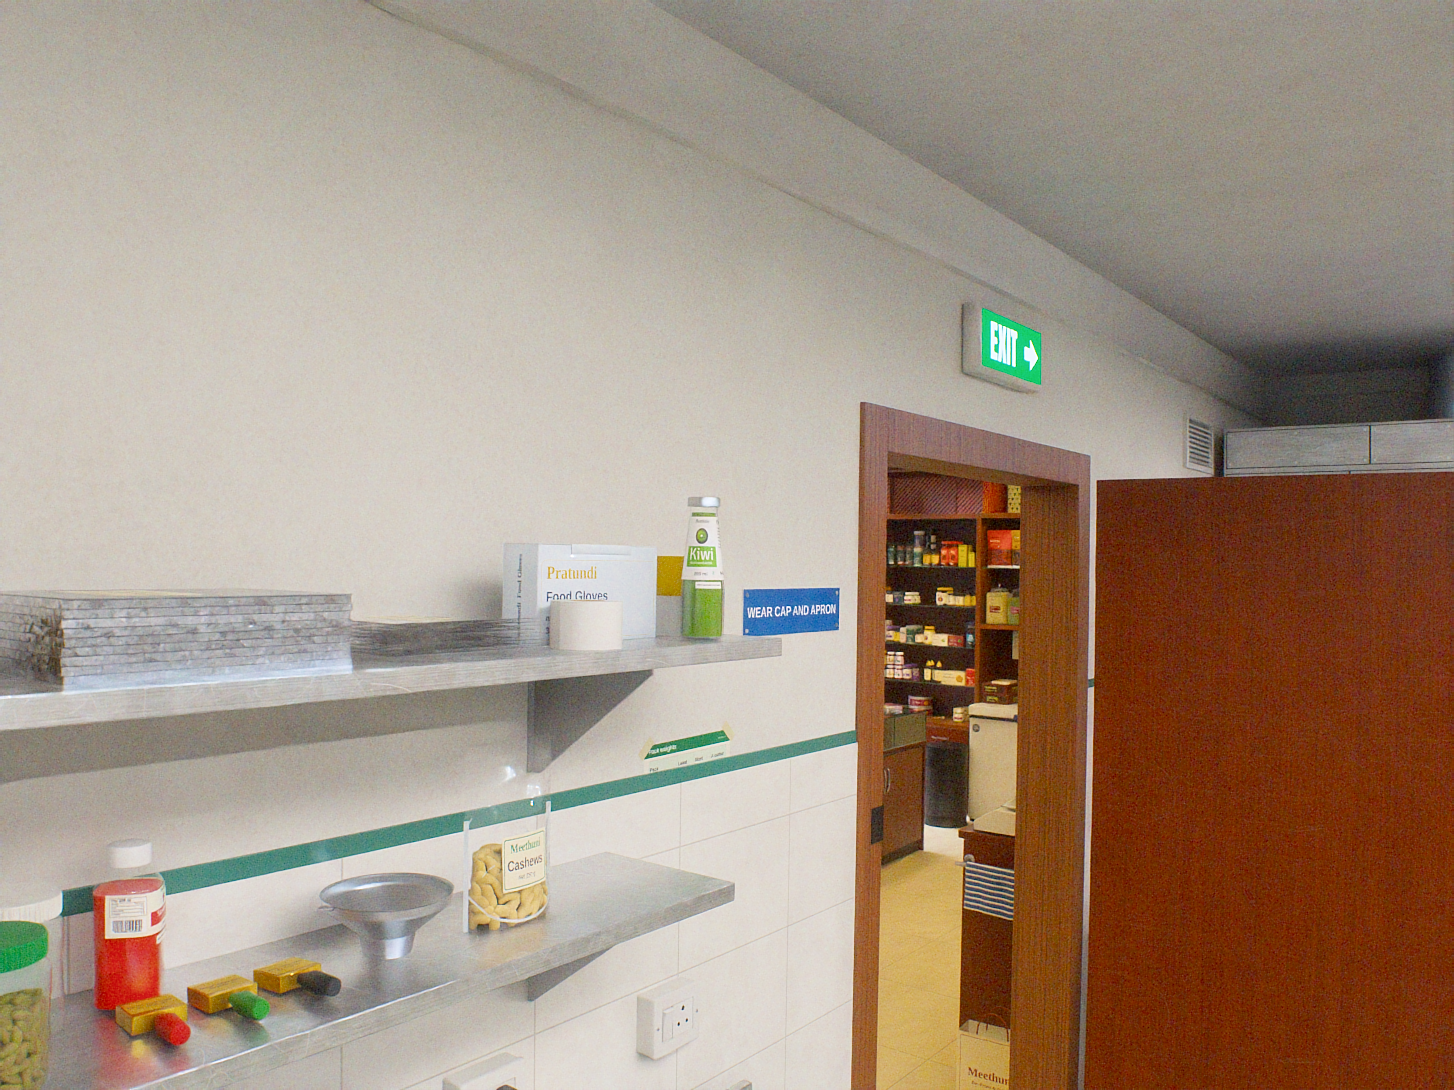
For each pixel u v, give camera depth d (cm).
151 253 109.3
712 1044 179.5
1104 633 299.2
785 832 195.7
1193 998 282.9
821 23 174.0
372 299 129.9
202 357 113.6
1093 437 318.7
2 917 89.1
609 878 146.5
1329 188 242.8
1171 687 288.8
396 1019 104.1
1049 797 309.1
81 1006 99.5
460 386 140.2
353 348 127.9
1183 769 286.4
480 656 115.0
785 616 196.1
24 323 99.9
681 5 169.0
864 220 213.1
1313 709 269.1
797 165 199.6
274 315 120.0
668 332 171.8
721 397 182.2
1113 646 297.7
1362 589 263.6
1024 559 315.7
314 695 95.4
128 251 107.4
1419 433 376.1
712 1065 179.5
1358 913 261.7
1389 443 381.8
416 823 134.1
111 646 85.4
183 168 111.7
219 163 114.8
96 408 105.2
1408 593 257.9
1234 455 414.1
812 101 203.5
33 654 85.1
